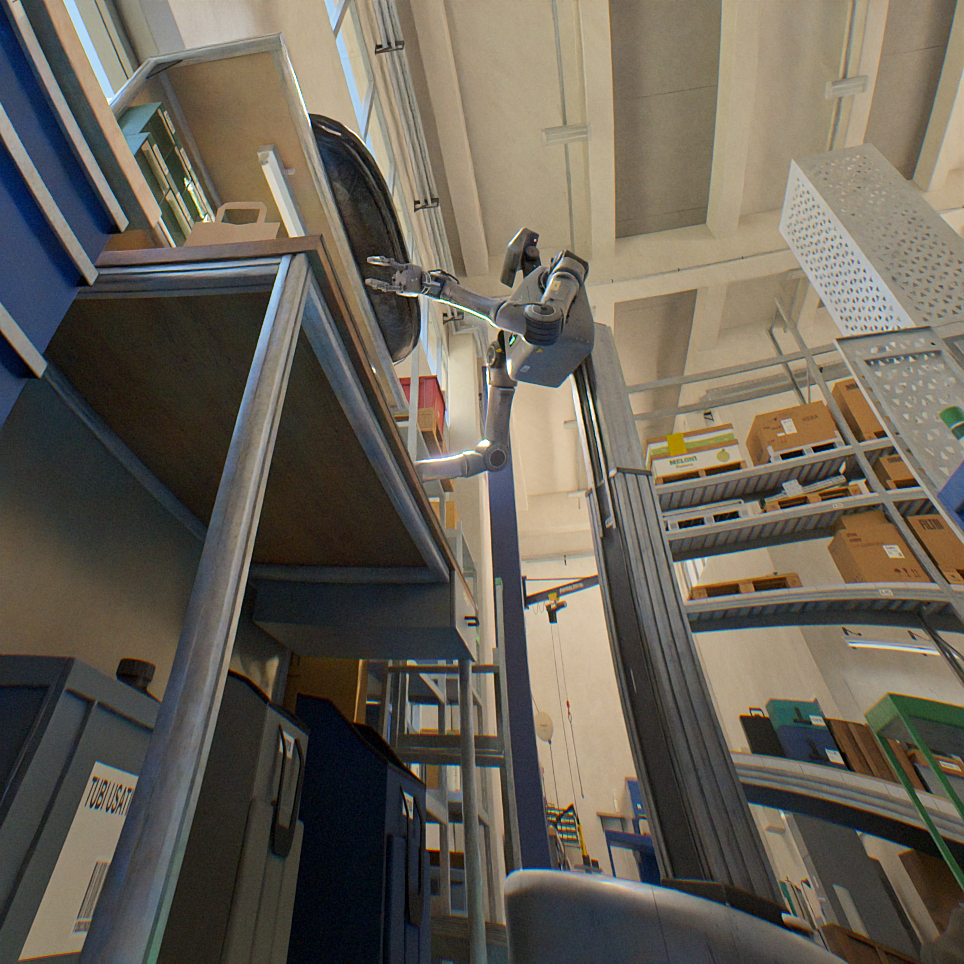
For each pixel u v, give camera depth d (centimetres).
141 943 32.9
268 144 196.8
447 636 148.8
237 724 89.0
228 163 201.4
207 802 82.3
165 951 74.9
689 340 1120.3
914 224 298.3
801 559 703.4
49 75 72.2
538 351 161.6
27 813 47.8
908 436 191.8
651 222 968.7
